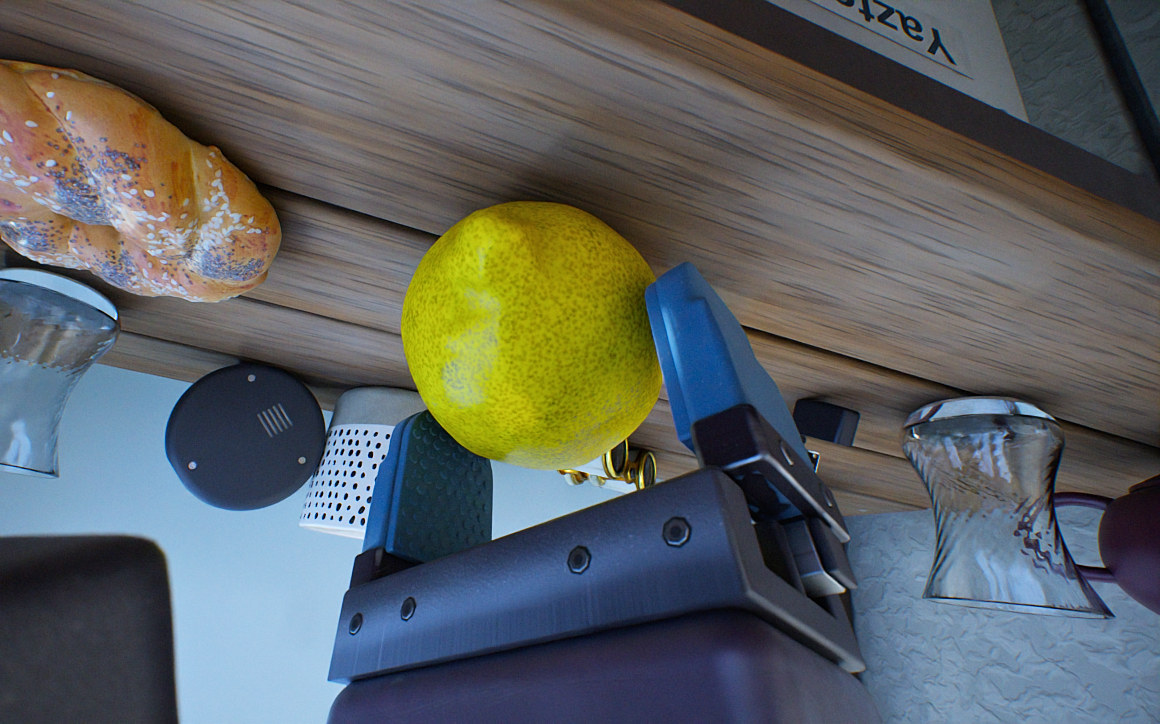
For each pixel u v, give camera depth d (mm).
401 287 219
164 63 131
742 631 70
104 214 145
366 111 136
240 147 155
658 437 367
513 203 140
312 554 421
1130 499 259
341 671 118
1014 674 410
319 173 161
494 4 107
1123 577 256
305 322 265
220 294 190
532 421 131
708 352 103
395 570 141
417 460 160
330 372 331
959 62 277
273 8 114
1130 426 250
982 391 237
